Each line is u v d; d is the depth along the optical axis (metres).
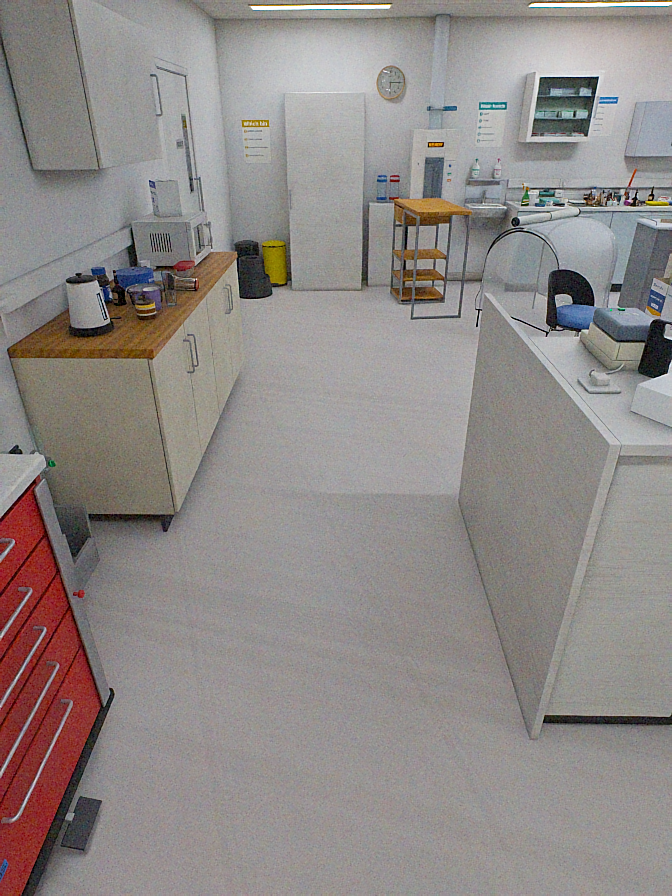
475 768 1.664
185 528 2.666
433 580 2.353
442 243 6.416
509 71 5.854
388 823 1.534
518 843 1.490
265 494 2.909
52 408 2.336
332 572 2.398
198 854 1.471
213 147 5.677
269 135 6.179
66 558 1.423
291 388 4.085
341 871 1.436
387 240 6.413
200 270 3.401
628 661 1.586
